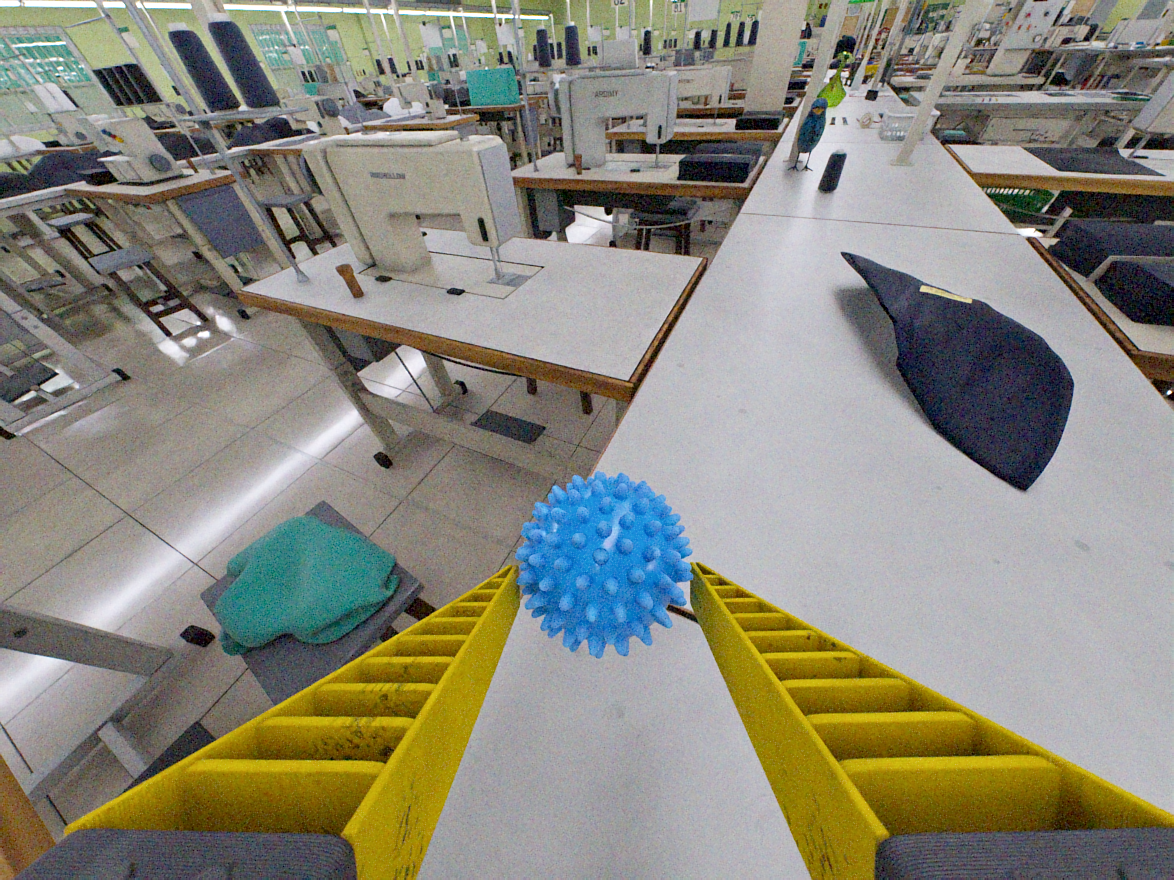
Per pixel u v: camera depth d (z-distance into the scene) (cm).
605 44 142.4
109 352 228.3
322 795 5.5
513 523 126.9
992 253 82.8
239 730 6.3
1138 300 62.1
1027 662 29.9
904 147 137.1
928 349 49.9
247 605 60.2
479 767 27.5
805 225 101.1
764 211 111.2
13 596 118.5
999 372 45.6
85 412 186.1
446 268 94.8
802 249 90.0
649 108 143.2
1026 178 123.9
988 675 29.5
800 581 35.5
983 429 44.4
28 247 412.4
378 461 144.7
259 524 132.6
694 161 136.0
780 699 6.8
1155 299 59.4
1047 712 27.6
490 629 10.4
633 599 11.5
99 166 245.0
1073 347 57.8
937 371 48.8
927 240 89.7
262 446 160.8
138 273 325.6
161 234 410.1
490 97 426.5
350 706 7.3
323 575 63.6
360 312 80.5
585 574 11.3
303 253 333.2
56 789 84.3
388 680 8.2
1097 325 61.5
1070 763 5.2
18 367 222.7
